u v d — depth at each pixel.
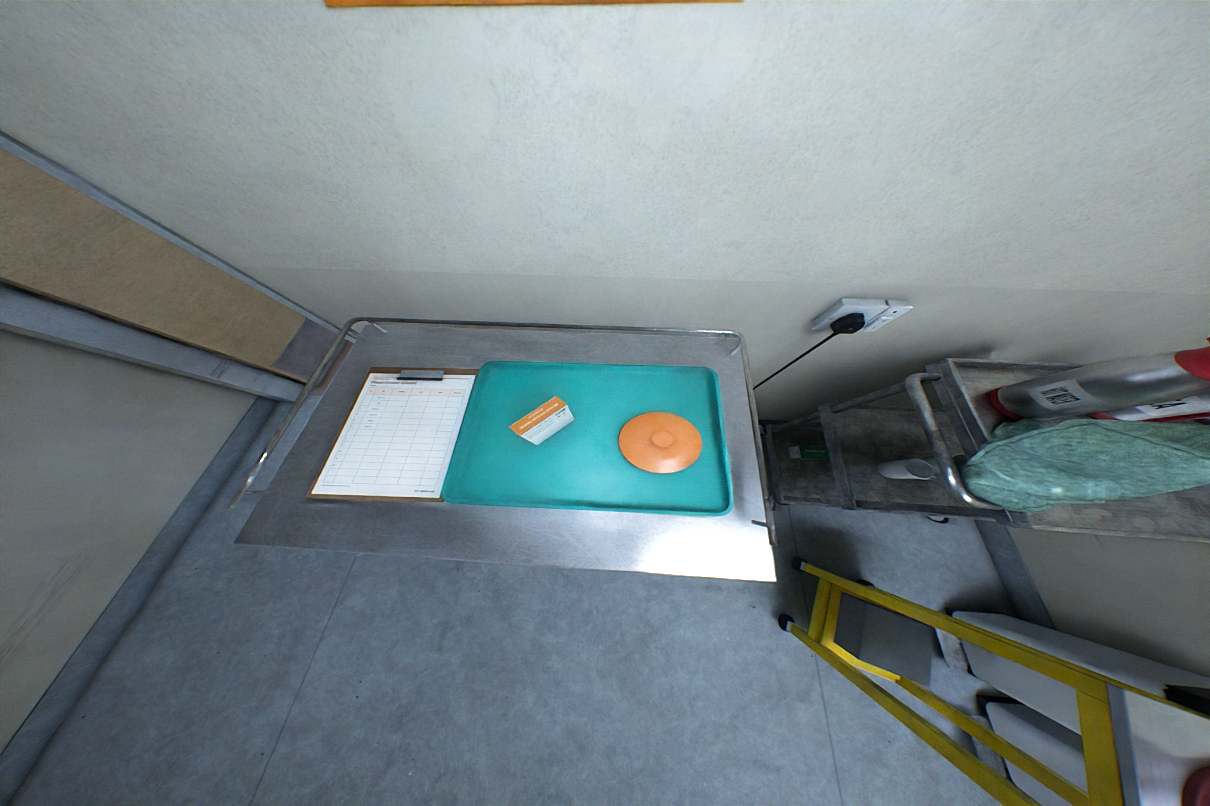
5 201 0.771
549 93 0.268
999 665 0.945
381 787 0.936
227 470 1.399
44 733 0.986
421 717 1.010
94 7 0.232
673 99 0.267
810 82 0.251
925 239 0.393
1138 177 0.307
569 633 1.109
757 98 0.263
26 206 0.798
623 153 0.313
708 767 0.945
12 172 0.776
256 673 1.071
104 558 1.077
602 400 0.478
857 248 0.414
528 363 0.495
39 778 0.958
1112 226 0.361
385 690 1.043
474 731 0.992
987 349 0.658
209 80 0.273
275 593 1.184
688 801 0.912
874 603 0.963
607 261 0.465
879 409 0.963
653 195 0.356
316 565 1.228
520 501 0.402
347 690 1.045
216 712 1.024
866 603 0.885
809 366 0.797
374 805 0.919
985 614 1.071
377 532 0.414
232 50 0.252
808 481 1.205
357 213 0.404
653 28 0.226
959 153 0.295
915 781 0.924
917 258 0.425
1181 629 0.798
